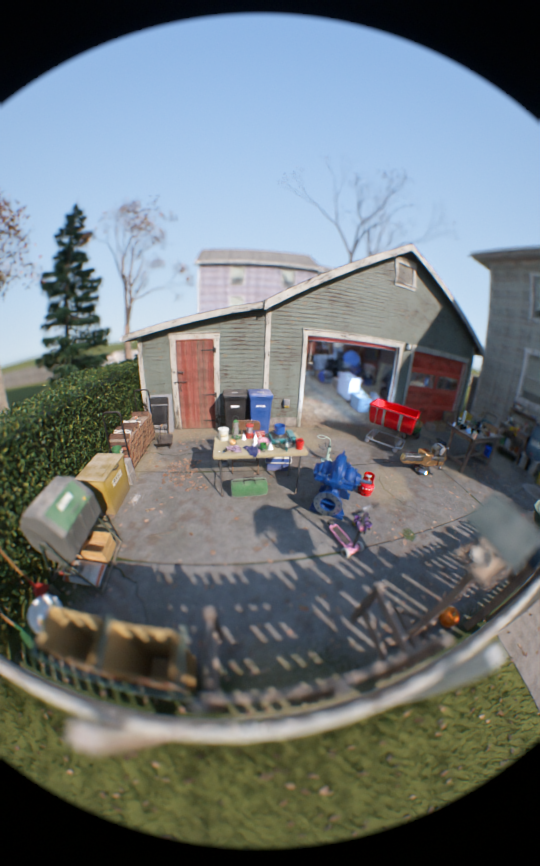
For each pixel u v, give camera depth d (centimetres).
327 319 452.8
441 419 579.2
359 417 631.5
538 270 219.7
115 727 26.9
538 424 301.0
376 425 580.2
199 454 418.1
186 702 86.7
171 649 106.3
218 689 87.9
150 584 180.4
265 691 100.8
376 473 372.4
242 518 277.6
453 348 504.7
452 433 388.7
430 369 538.4
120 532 234.4
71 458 242.8
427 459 354.7
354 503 303.7
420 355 518.8
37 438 184.0
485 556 84.6
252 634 146.5
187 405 497.5
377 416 446.0
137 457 359.2
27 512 122.6
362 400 654.0
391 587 178.8
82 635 96.1
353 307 445.4
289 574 204.6
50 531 126.1
